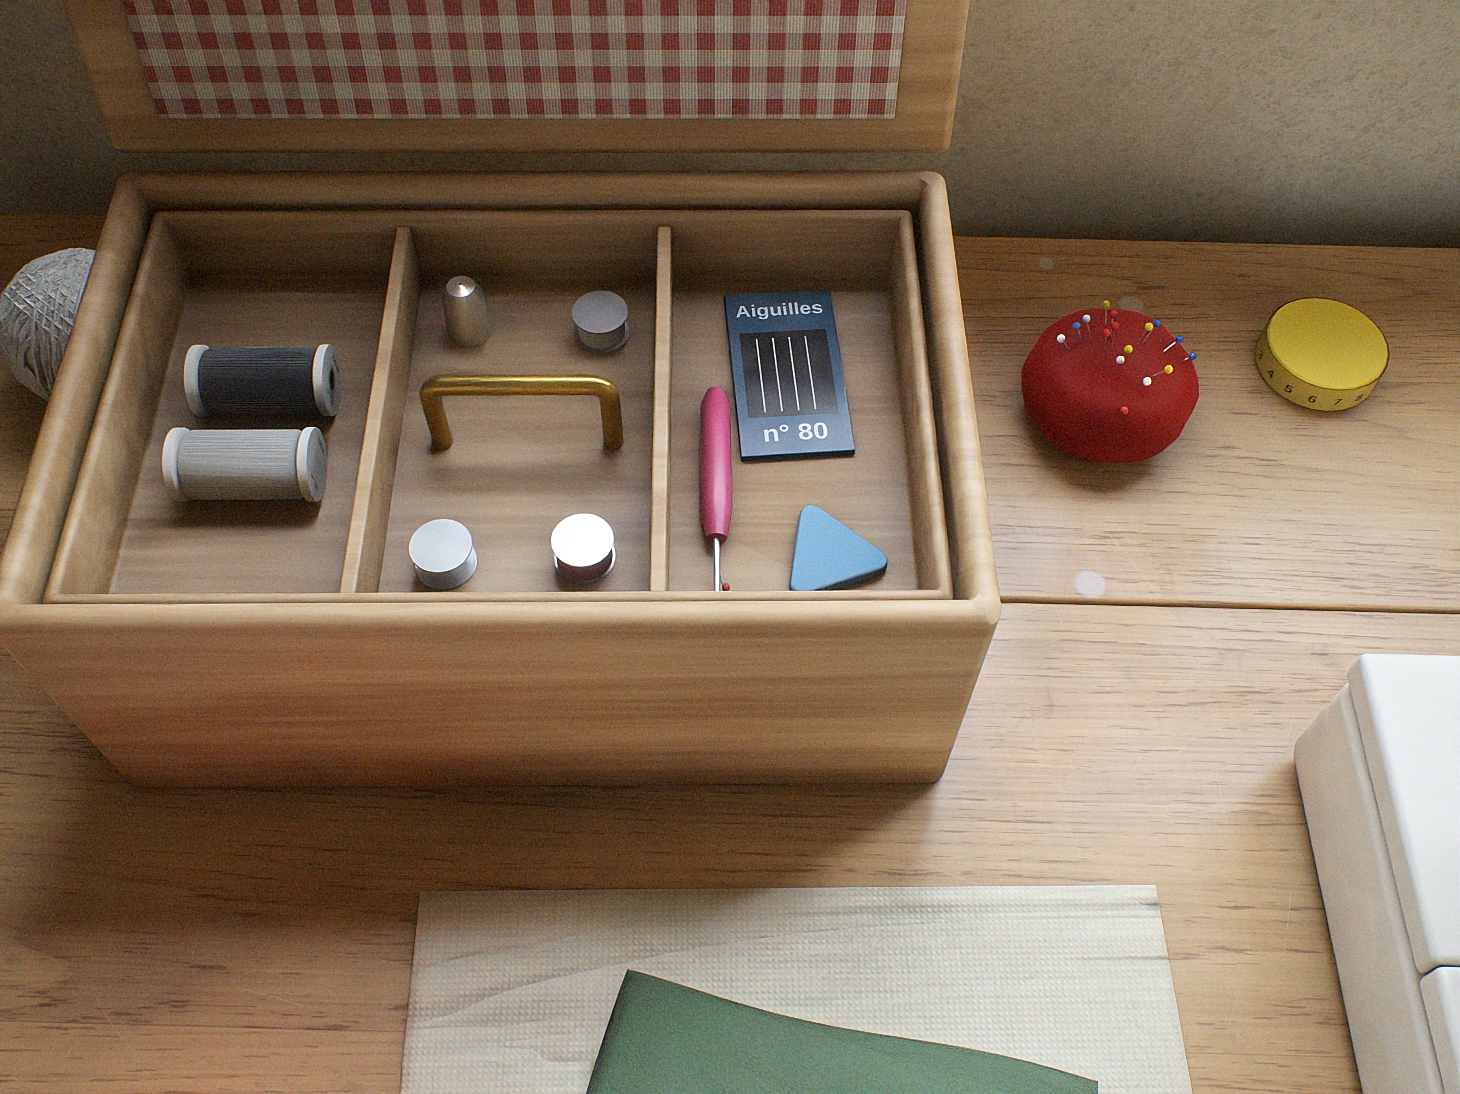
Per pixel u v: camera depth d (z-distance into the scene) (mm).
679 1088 446
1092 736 524
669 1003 462
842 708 456
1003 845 501
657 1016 459
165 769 493
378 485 456
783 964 477
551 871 495
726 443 479
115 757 483
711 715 460
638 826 504
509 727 466
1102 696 533
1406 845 424
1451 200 688
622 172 504
